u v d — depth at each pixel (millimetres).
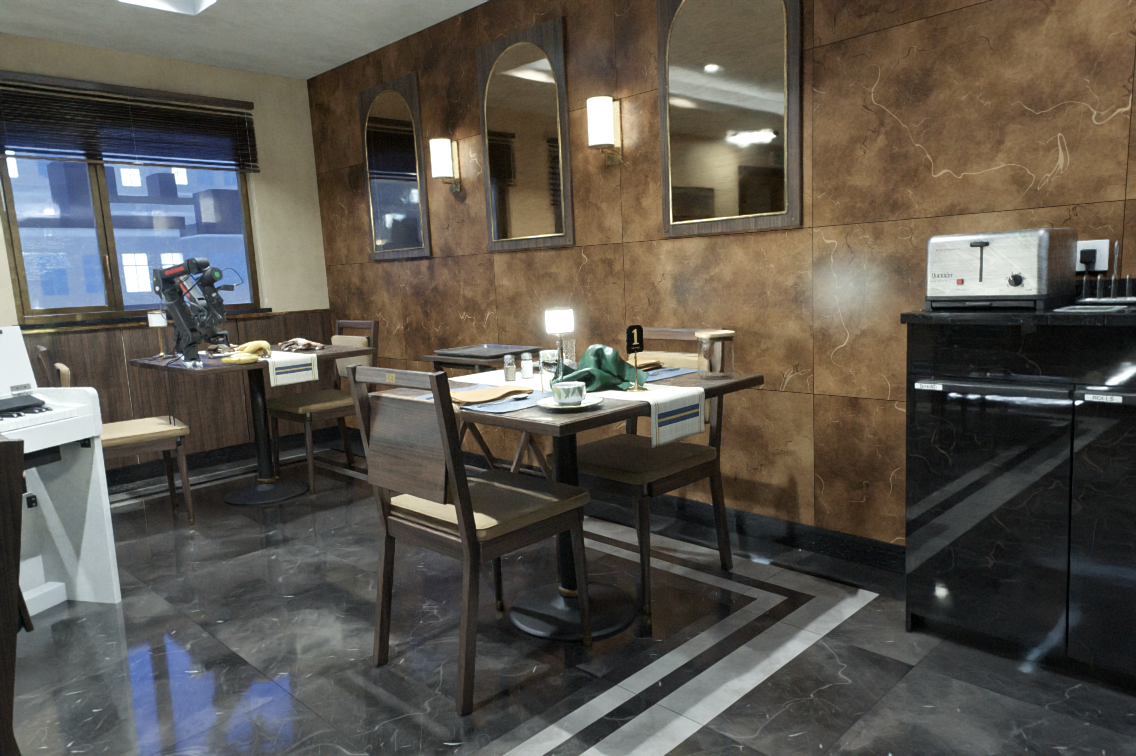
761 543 3077
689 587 2695
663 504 3457
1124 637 1935
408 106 4388
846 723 1884
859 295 2715
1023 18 2278
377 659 2256
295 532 3510
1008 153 2344
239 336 4964
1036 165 2299
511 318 4044
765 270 2960
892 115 2562
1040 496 2018
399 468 2075
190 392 4781
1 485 1287
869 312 2698
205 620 2647
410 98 4371
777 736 1844
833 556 2904
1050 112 2259
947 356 2129
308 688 2168
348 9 3886
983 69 2363
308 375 3823
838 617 2426
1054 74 2242
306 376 3816
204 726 2018
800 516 2994
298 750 1890
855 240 2700
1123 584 1921
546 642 2352
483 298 4186
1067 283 2108
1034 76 2276
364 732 1945
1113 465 1900
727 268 3077
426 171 4394
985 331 2055
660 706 1987
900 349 2640
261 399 4094
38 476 2853
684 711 1961
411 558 3107
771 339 2980
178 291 4023
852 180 2681
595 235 3550
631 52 3272
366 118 4696
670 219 3205
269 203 5061
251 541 3423
